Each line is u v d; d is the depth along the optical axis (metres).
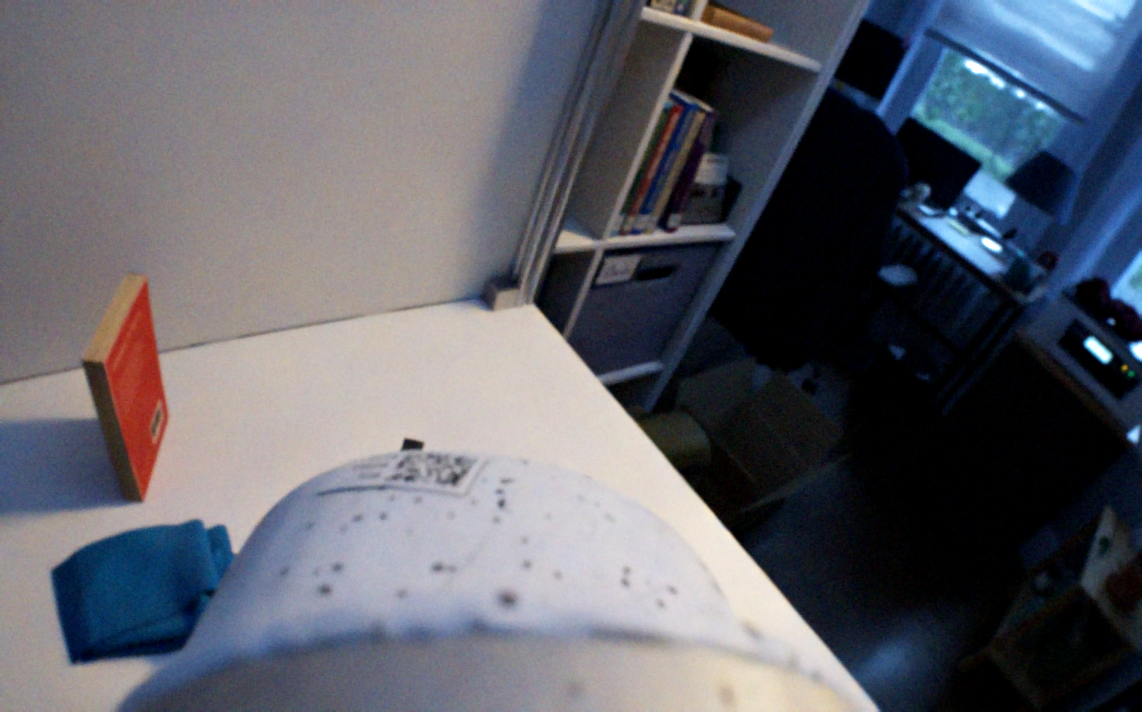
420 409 0.566
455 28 0.471
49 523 0.355
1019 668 1.307
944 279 2.339
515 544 0.063
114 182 0.385
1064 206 1.630
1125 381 1.286
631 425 0.642
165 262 0.456
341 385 0.555
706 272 1.211
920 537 1.787
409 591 0.053
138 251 0.433
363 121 0.484
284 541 0.064
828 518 1.727
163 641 0.327
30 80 0.299
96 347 0.314
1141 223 1.702
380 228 0.573
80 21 0.298
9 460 0.373
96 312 0.441
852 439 2.071
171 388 0.484
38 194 0.350
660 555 0.073
